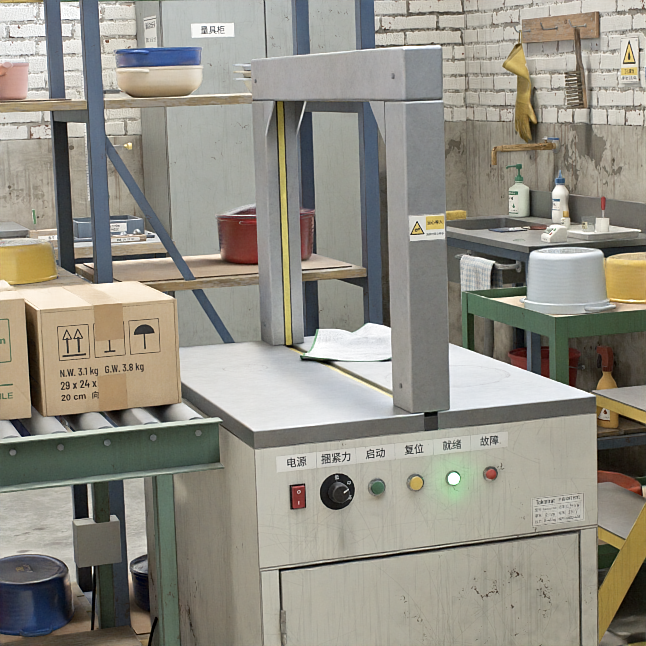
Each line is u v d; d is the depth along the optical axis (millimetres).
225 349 3290
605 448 5255
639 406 3510
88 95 3409
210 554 2843
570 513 2711
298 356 3177
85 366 2682
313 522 2564
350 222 6125
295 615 2574
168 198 5908
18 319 2641
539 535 2712
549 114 5987
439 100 2542
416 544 2627
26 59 6093
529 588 2705
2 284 2835
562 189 5768
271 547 2546
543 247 5076
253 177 5980
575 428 2694
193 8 5826
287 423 2556
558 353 3881
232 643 2742
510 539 2694
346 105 3718
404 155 2535
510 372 2931
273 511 2539
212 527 2813
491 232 5544
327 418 2583
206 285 3548
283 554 2554
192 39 5840
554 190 5780
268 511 2537
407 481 2604
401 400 2631
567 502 2706
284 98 3104
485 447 2644
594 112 5659
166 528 2602
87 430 2568
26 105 3373
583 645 2753
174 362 2733
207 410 2782
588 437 2704
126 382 2709
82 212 6233
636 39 5331
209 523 2832
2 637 3644
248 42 5908
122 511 3551
